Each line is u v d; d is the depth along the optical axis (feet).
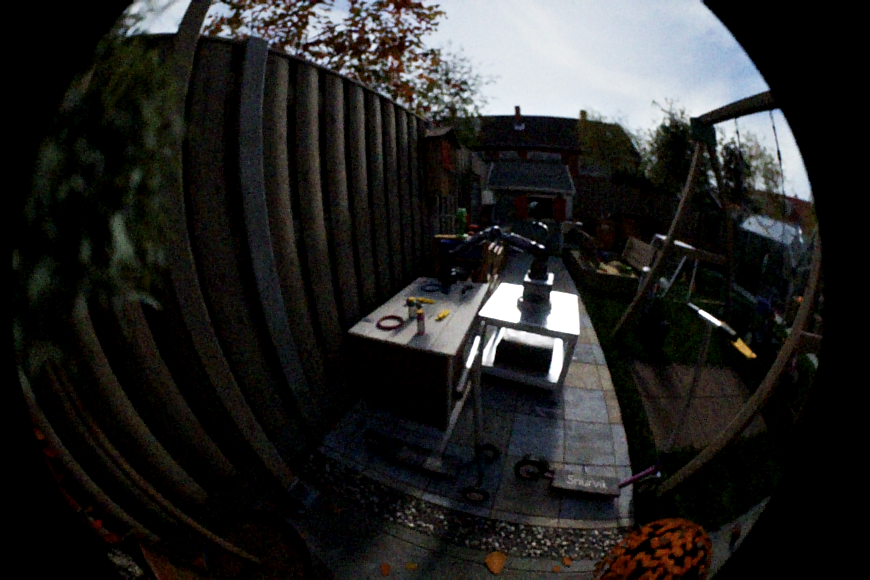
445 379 3.468
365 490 2.847
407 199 5.768
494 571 1.582
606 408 3.717
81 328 0.642
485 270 5.792
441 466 3.049
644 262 8.538
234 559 0.935
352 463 3.287
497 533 2.106
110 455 0.325
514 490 2.676
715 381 2.992
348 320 4.320
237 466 2.259
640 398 3.659
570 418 3.728
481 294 5.052
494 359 4.858
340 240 3.873
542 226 4.955
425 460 3.164
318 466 3.183
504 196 15.084
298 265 3.151
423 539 2.137
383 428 3.992
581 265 9.707
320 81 2.769
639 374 4.297
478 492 2.473
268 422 2.768
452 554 1.903
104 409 0.754
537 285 4.201
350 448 3.561
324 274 3.645
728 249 3.068
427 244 7.244
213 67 1.236
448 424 3.899
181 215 1.240
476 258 5.955
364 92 3.735
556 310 4.346
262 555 1.108
